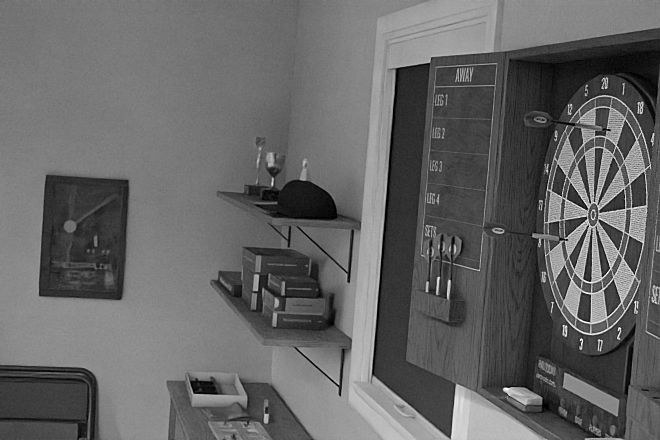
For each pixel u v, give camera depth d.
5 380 4.453
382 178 3.328
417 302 2.337
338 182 3.794
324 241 3.944
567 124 1.803
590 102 1.904
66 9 4.449
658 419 1.382
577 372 1.908
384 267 3.305
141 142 4.557
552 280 2.010
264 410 4.094
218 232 4.656
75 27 4.463
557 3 2.154
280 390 4.545
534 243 2.156
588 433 1.849
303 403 4.118
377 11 3.436
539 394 2.034
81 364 4.575
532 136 2.138
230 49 4.607
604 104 1.853
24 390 4.437
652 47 1.695
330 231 3.865
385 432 3.037
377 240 3.340
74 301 4.548
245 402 4.247
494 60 2.163
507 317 2.156
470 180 2.226
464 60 2.269
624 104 1.785
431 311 2.280
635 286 1.717
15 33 4.413
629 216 1.749
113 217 4.546
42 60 4.445
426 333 2.365
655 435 1.389
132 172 4.559
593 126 1.815
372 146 3.357
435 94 2.374
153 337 4.631
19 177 4.461
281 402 4.392
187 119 4.591
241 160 4.653
